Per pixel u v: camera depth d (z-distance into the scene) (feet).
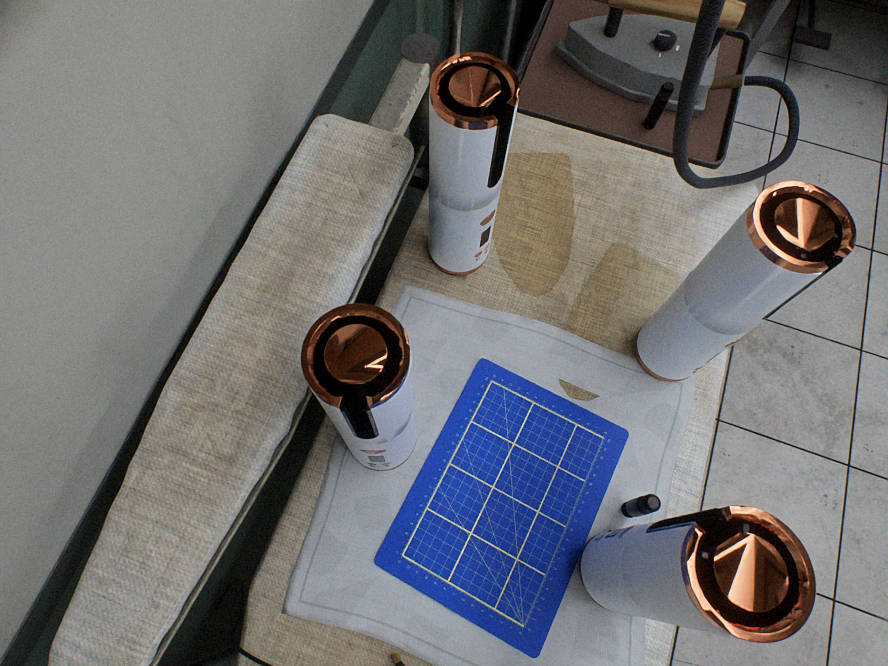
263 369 1.598
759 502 4.899
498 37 5.412
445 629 1.861
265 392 1.574
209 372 1.595
